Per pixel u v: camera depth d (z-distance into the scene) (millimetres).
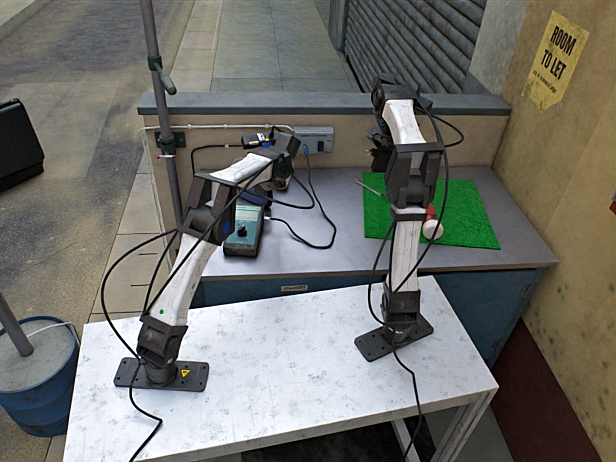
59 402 1548
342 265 1303
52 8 5791
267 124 1561
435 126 962
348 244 1373
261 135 1254
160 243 2475
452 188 1628
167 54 4671
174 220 1787
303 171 1668
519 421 1624
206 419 934
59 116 3530
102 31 5152
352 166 1713
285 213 1473
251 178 1032
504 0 1644
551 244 1428
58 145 3198
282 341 1093
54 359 1524
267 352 1067
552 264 1366
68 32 5081
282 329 1121
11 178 2747
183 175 1660
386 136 1228
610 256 1182
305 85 4224
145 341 923
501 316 1531
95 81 4070
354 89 4213
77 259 2348
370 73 3913
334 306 1186
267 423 935
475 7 2042
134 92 3929
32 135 2727
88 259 2352
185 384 981
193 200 944
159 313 927
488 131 1675
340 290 1230
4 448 1598
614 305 1172
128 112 3636
